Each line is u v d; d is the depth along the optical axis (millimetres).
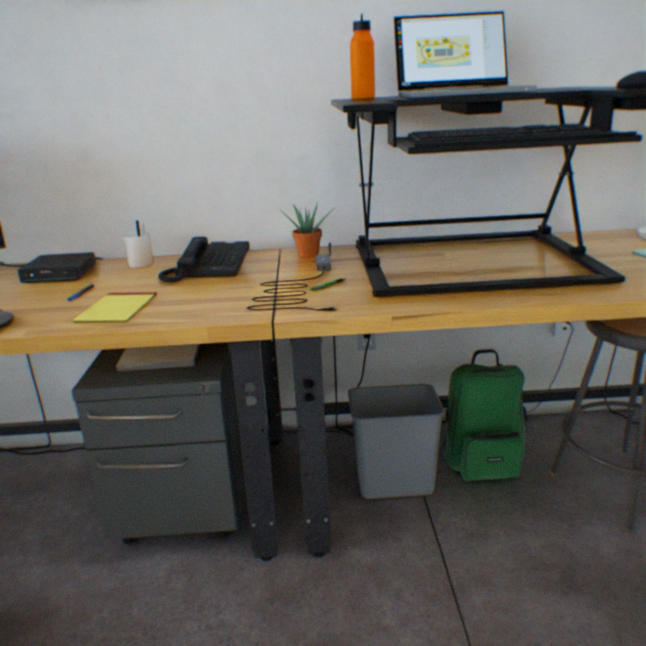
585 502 1965
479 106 1664
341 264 1934
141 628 1586
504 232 2142
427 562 1752
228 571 1756
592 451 2224
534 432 2358
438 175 2131
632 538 1807
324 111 2040
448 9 1948
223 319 1523
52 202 2107
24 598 1701
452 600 1622
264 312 1557
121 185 2097
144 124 2030
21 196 2096
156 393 1630
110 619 1618
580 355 2405
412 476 1991
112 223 2142
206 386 1626
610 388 2343
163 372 1690
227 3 1914
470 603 1611
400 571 1725
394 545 1822
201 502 1759
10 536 1942
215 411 1657
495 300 1560
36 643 1560
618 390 2343
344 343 2343
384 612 1596
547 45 1998
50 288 1836
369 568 1741
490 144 1373
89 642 1554
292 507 2006
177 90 1997
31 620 1628
